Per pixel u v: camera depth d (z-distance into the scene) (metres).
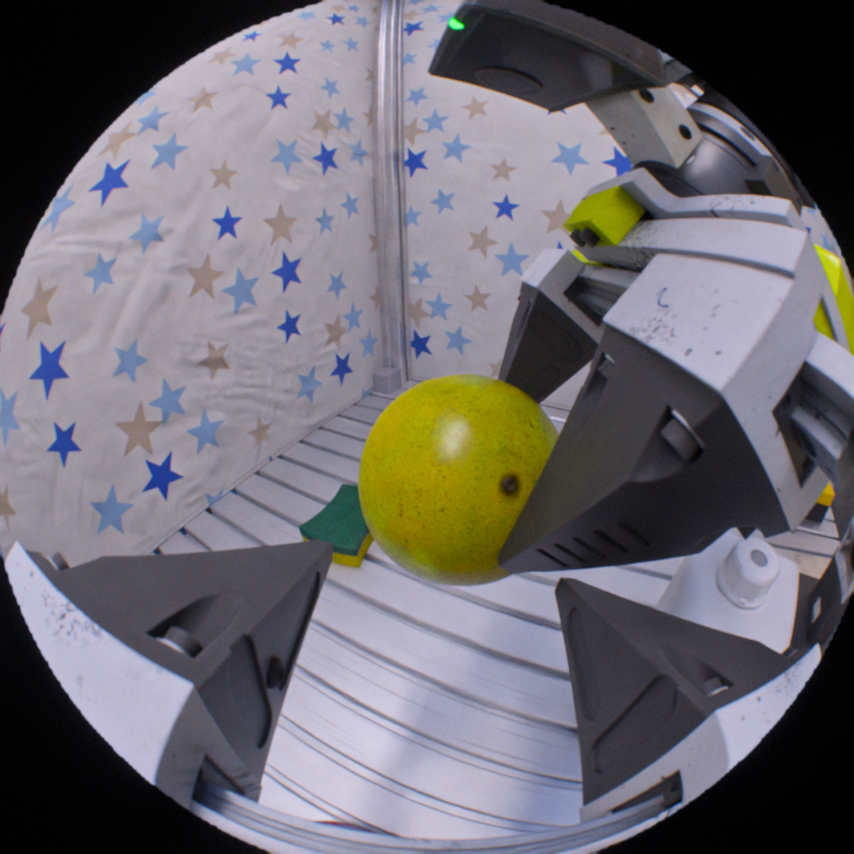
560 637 0.280
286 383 0.513
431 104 0.466
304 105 0.361
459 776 0.182
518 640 0.282
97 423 0.272
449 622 0.302
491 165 0.490
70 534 0.244
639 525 0.060
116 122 0.112
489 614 0.307
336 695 0.249
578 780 0.166
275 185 0.389
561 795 0.156
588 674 0.064
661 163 0.072
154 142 0.209
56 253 0.164
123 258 0.250
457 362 0.691
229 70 0.219
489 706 0.242
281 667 0.050
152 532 0.352
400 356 0.695
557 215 0.489
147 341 0.309
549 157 0.445
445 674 0.258
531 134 0.436
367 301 0.630
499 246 0.554
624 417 0.058
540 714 0.222
